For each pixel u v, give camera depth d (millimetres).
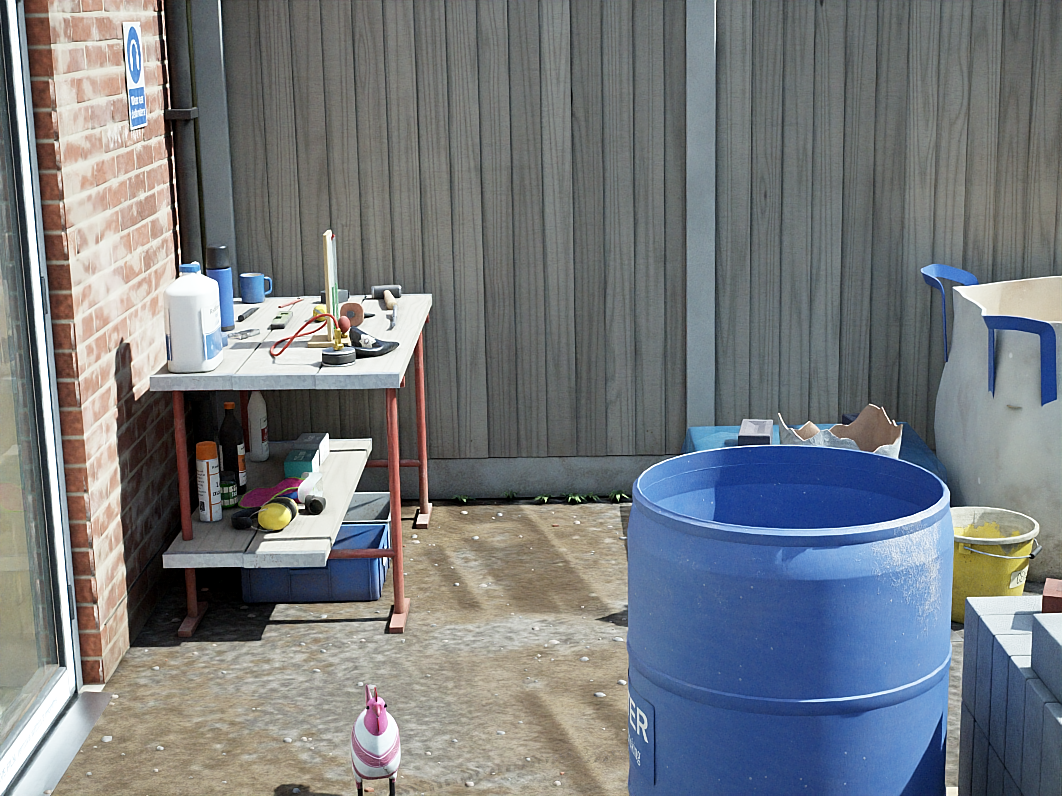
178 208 5365
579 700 4306
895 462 3180
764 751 2848
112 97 4671
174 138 5313
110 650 4541
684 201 5835
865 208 5836
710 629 2842
